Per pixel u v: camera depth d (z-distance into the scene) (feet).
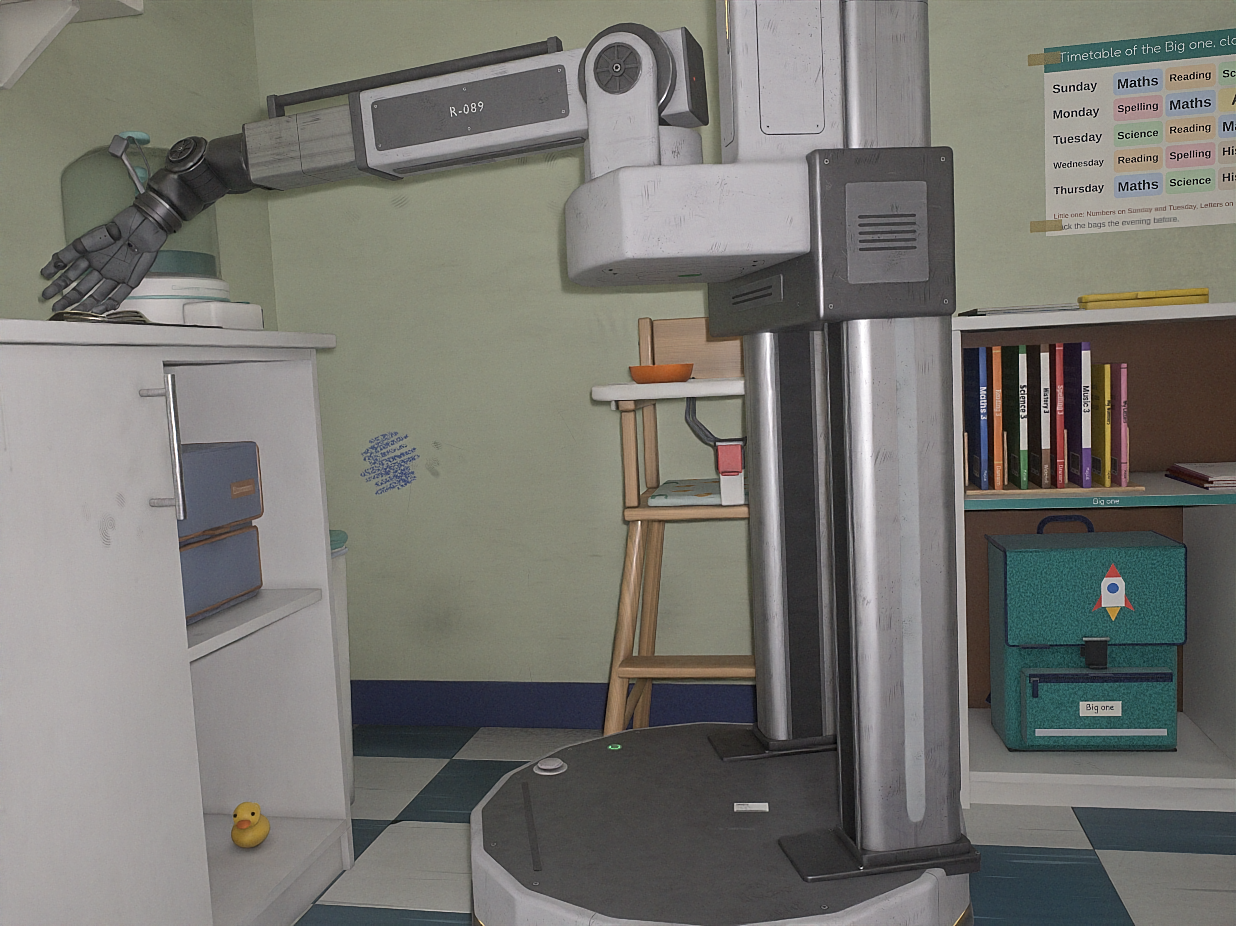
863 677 3.656
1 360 3.308
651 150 3.761
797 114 3.442
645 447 6.835
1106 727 6.046
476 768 7.041
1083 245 6.737
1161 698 5.990
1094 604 6.066
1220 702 6.136
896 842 3.703
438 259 7.603
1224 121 6.500
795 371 4.688
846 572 3.684
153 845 3.963
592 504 7.560
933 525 3.623
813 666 4.819
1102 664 6.066
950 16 6.756
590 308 7.417
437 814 6.332
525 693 7.768
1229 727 6.006
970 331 6.296
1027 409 6.316
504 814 4.316
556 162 7.360
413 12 7.455
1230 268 6.582
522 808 4.367
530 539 7.680
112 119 6.142
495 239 7.504
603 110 3.793
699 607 7.480
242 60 7.539
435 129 4.142
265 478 5.530
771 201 3.425
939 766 3.703
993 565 6.449
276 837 5.453
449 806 6.441
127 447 3.886
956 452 5.858
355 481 7.909
